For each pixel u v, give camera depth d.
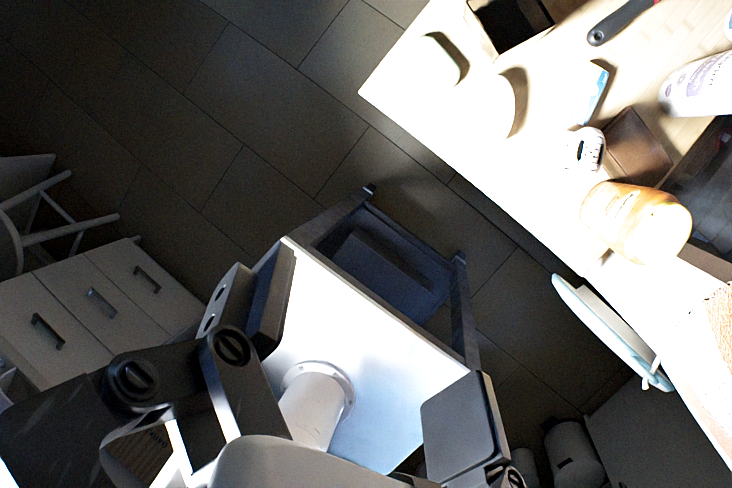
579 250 0.590
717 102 0.396
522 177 0.583
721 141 1.052
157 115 1.497
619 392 1.367
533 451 1.540
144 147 1.532
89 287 1.198
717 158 0.837
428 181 1.396
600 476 1.243
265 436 0.079
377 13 1.307
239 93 1.433
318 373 0.696
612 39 0.522
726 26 0.481
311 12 1.338
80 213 1.644
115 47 1.469
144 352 0.082
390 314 0.681
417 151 1.382
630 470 1.081
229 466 0.069
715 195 0.798
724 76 0.375
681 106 0.471
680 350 0.238
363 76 1.358
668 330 0.402
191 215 1.556
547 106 0.558
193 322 1.439
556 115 0.558
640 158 0.525
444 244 1.430
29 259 1.612
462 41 0.558
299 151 1.443
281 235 1.515
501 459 0.133
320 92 1.390
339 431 0.732
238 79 1.423
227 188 1.511
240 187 1.502
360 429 0.724
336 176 1.440
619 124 0.523
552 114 0.559
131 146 1.541
